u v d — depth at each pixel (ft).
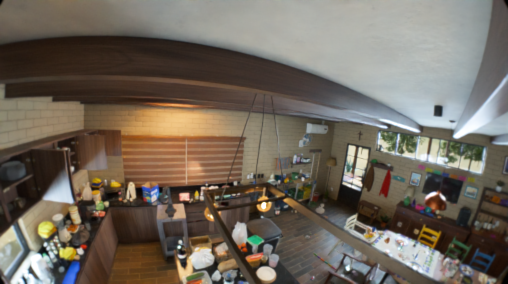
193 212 10.963
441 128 8.315
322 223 2.932
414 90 2.502
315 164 17.709
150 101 6.724
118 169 9.167
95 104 7.919
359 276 5.778
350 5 0.938
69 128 6.028
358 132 15.552
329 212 15.041
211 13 1.287
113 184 8.222
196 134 11.456
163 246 7.635
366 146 14.721
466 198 6.138
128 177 9.417
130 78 1.801
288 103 6.525
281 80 2.662
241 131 13.037
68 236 4.010
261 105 5.978
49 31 0.882
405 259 5.218
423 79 1.846
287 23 1.396
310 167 17.370
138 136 9.392
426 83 1.949
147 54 1.706
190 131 11.233
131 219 8.163
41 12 0.568
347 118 8.637
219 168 12.454
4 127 1.829
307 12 1.164
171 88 4.503
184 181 11.329
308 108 7.073
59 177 3.065
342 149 17.318
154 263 7.318
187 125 11.073
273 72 2.570
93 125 8.025
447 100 2.341
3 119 1.769
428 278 1.085
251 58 2.361
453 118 3.882
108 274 5.090
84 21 0.994
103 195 8.208
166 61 1.836
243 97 5.613
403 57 1.459
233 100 5.466
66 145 5.187
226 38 1.835
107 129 8.536
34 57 0.921
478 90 0.951
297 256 9.314
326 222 2.849
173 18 1.323
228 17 1.361
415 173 10.216
